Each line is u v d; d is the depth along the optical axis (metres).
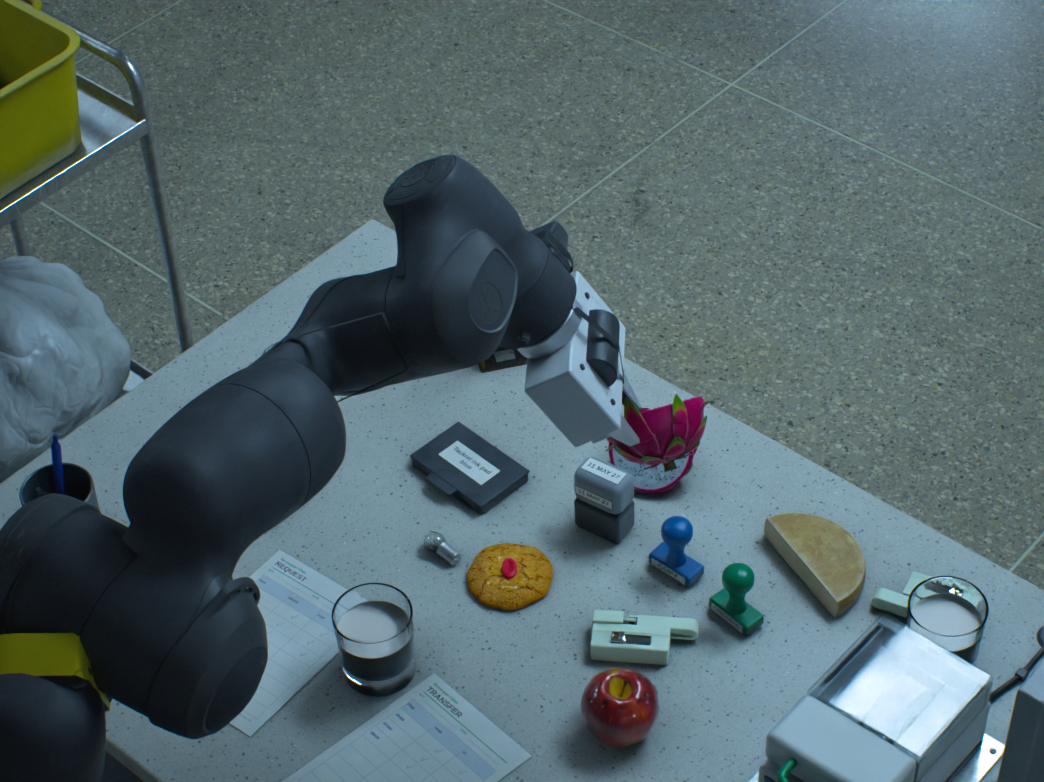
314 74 4.240
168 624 1.420
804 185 3.916
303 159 4.032
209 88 4.220
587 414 1.820
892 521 2.295
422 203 1.702
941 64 4.189
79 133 2.842
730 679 2.145
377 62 4.261
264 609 2.236
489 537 2.302
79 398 3.121
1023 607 2.197
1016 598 2.206
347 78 4.224
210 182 3.992
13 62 2.896
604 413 1.817
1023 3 4.345
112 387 3.220
